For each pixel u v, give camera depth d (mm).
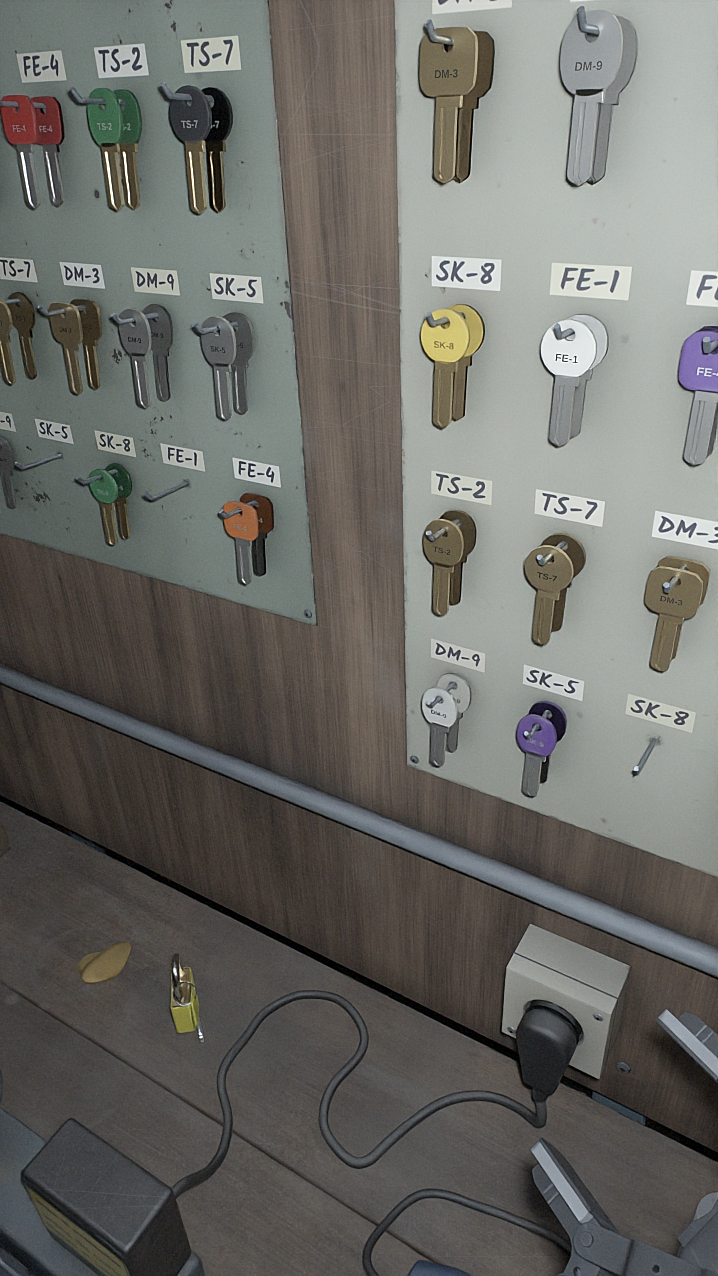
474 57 344
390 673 560
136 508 612
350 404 479
